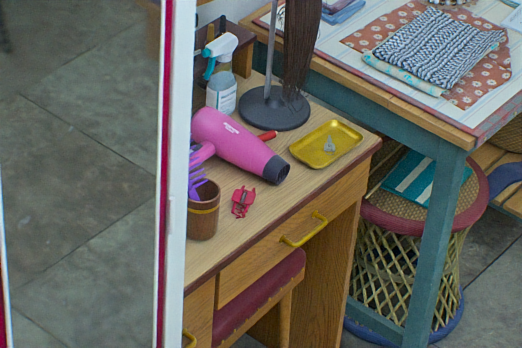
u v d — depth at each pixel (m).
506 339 3.402
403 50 2.861
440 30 2.915
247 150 2.626
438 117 2.740
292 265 2.935
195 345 2.553
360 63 2.858
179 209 1.805
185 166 1.768
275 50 2.959
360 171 2.781
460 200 3.184
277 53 2.960
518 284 3.559
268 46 2.745
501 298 3.515
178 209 1.803
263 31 2.943
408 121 2.803
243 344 3.332
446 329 3.373
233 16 2.976
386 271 3.254
